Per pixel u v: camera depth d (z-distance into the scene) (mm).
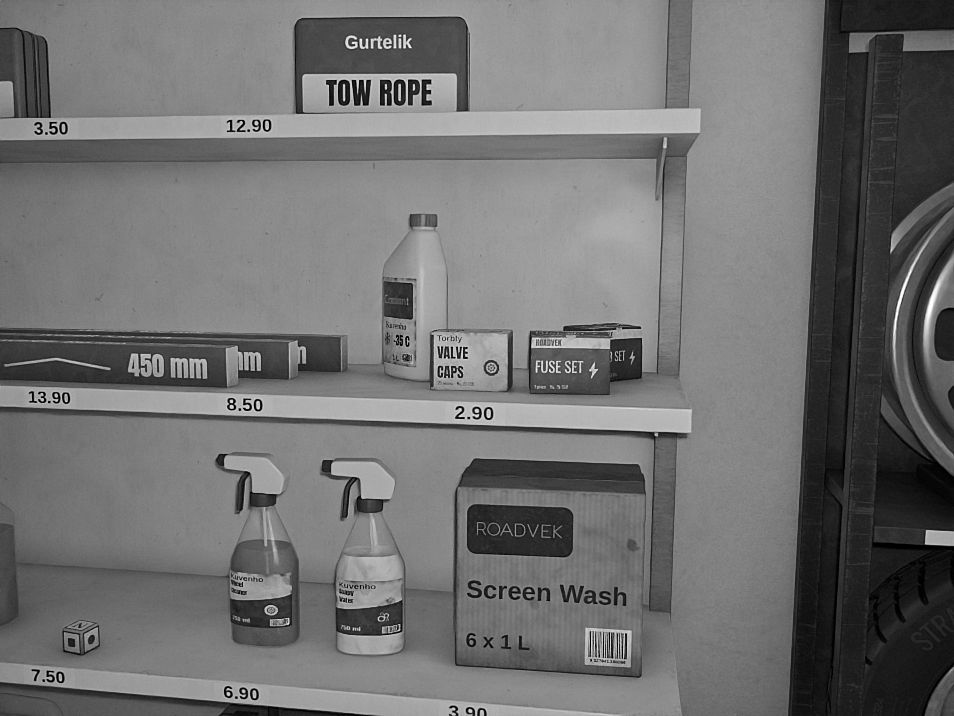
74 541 1581
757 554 1425
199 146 1243
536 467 1294
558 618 1192
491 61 1377
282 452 1502
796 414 1391
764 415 1399
